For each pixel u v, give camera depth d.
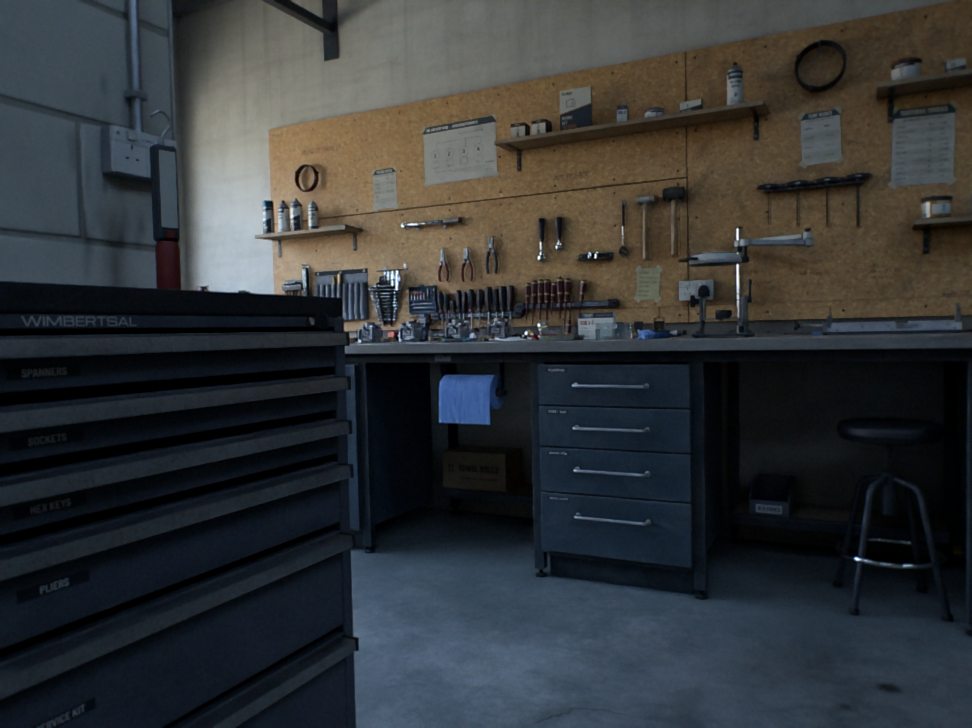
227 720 1.030
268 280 4.487
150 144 1.479
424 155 3.914
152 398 0.923
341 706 1.302
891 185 2.954
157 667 0.964
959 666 2.039
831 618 2.394
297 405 1.203
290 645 1.187
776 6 3.148
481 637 2.309
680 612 2.474
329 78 4.215
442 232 3.888
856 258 3.023
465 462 3.642
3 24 1.265
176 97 4.723
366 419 3.196
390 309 4.023
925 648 2.157
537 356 2.824
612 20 3.468
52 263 1.342
